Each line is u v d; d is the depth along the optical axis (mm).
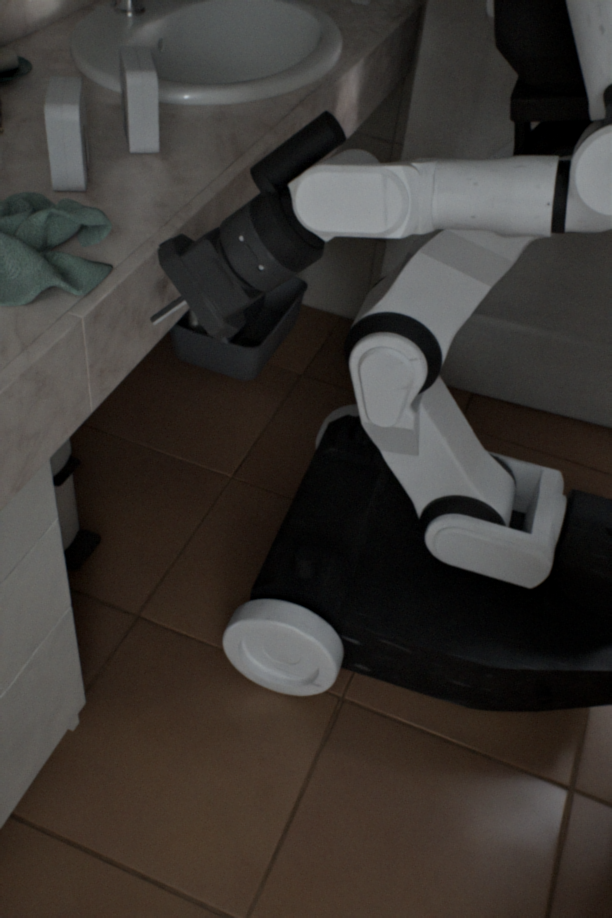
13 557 1026
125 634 1594
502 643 1447
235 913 1270
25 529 1031
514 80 1683
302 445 1994
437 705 1546
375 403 1294
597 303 1931
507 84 1691
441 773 1455
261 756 1447
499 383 2138
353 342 1271
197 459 1931
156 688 1519
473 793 1435
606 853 1384
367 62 1581
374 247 2206
